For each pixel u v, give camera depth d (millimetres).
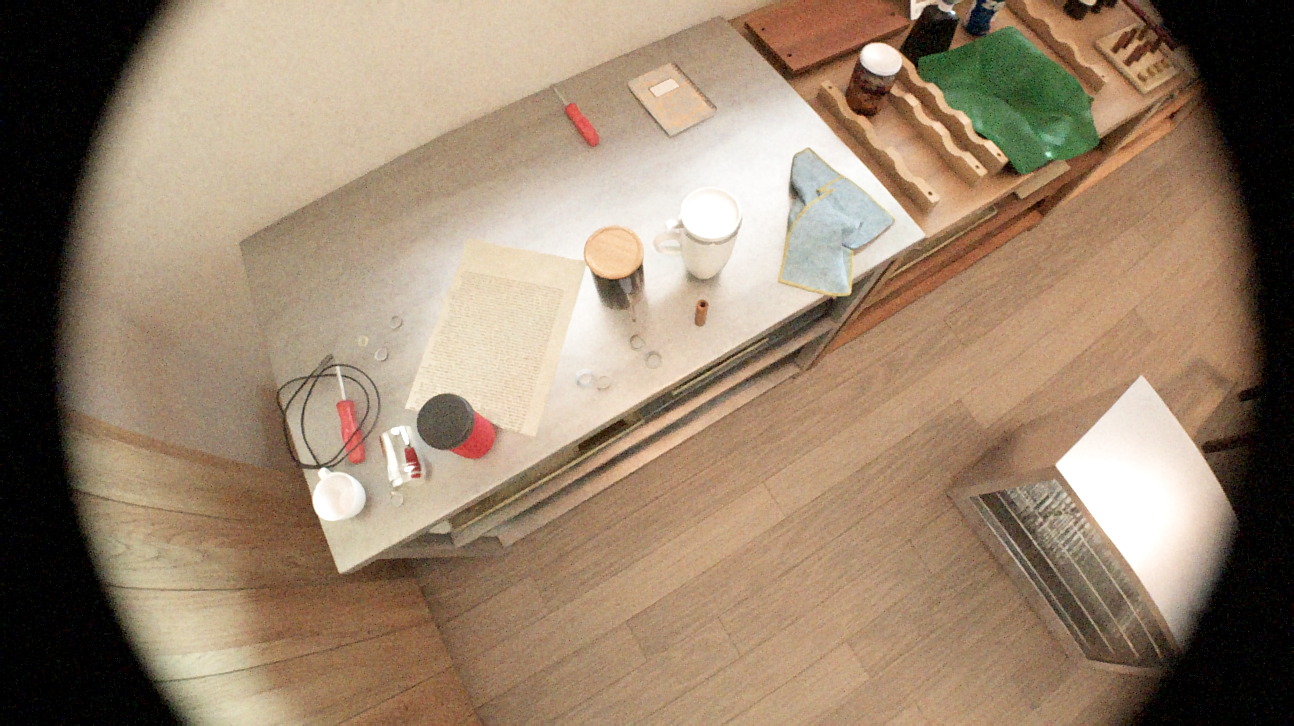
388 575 1301
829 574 1444
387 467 706
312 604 951
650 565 1459
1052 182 1377
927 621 1392
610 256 735
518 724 1316
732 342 812
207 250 873
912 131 982
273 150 802
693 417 1504
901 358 1665
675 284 849
